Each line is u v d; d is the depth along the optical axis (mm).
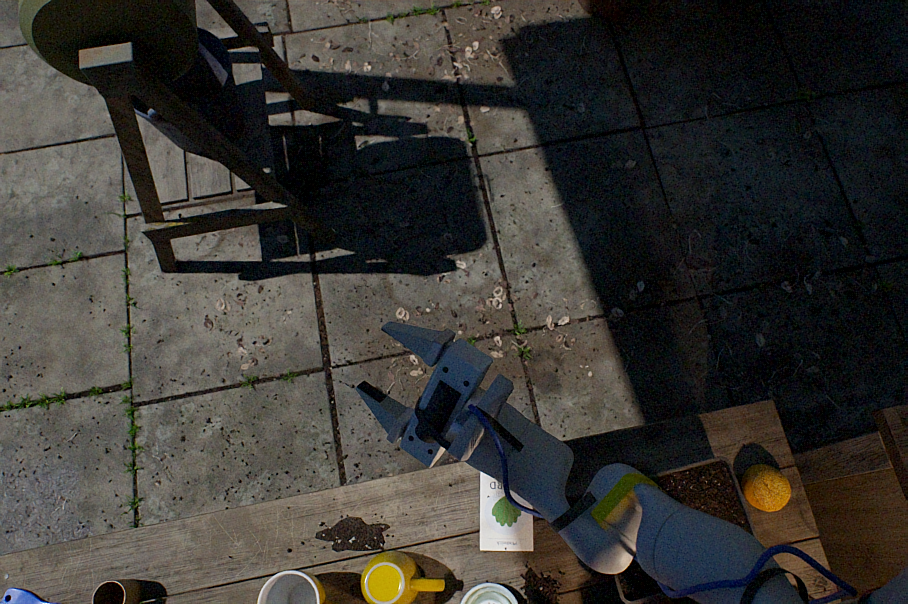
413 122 2273
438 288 2083
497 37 2385
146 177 1623
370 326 2044
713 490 1076
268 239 2134
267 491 1886
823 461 1251
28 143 2242
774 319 2056
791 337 2038
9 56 2352
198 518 1099
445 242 2132
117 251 2126
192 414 1958
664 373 2001
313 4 2428
